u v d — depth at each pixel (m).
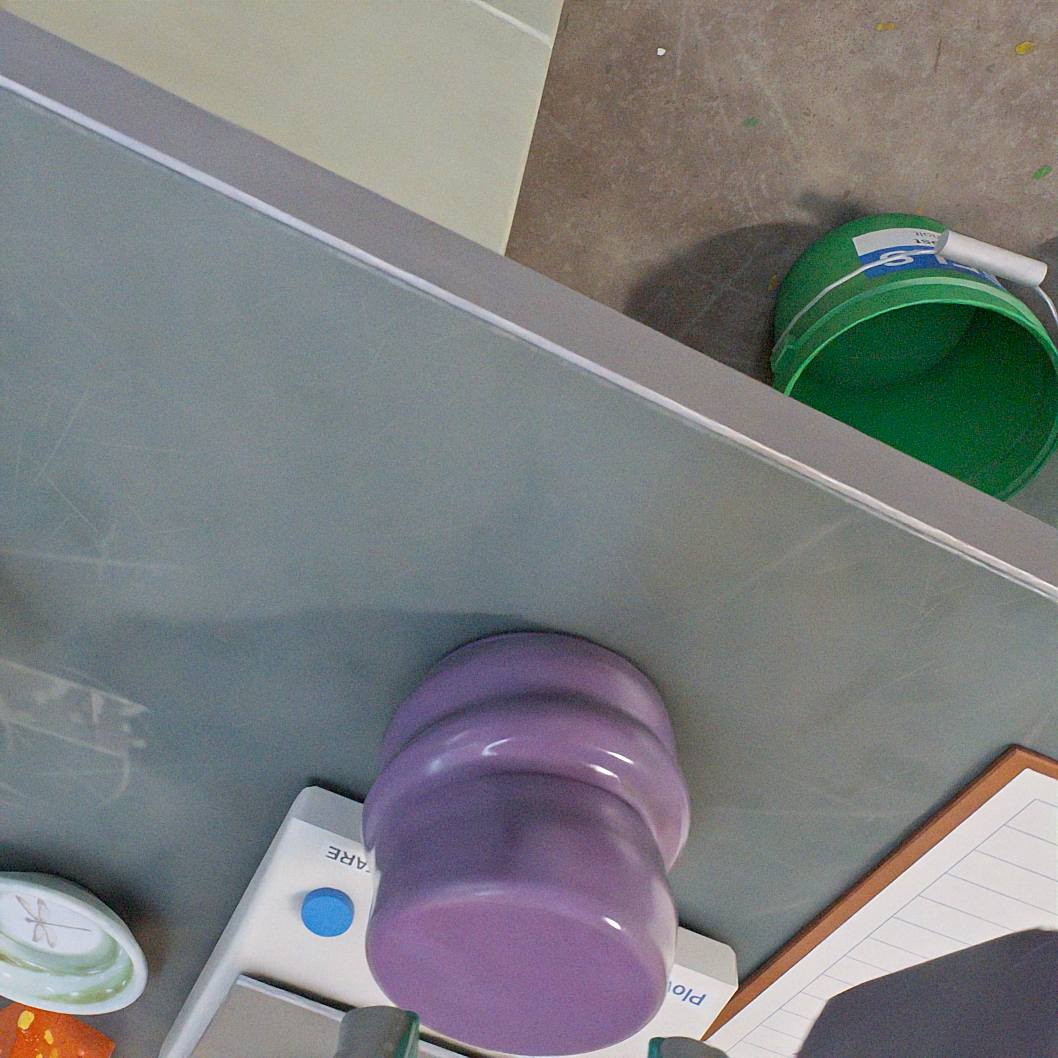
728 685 0.343
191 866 0.453
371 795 0.320
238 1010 0.418
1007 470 1.040
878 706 0.338
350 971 0.411
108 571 0.357
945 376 1.183
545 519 0.316
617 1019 0.295
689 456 0.295
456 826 0.287
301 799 0.393
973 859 0.368
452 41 0.458
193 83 0.331
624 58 1.073
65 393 0.316
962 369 1.163
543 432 0.298
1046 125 1.048
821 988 0.427
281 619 0.357
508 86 0.447
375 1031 0.183
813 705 0.342
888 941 0.402
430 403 0.298
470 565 0.330
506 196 0.368
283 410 0.307
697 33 1.049
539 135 1.131
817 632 0.325
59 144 0.270
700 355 0.313
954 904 0.383
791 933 0.415
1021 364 1.052
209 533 0.340
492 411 0.296
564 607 0.335
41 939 0.492
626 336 0.302
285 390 0.303
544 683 0.318
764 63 1.055
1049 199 1.088
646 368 0.294
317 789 0.397
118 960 0.487
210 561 0.347
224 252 0.281
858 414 1.206
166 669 0.381
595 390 0.287
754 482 0.297
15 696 0.404
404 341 0.288
